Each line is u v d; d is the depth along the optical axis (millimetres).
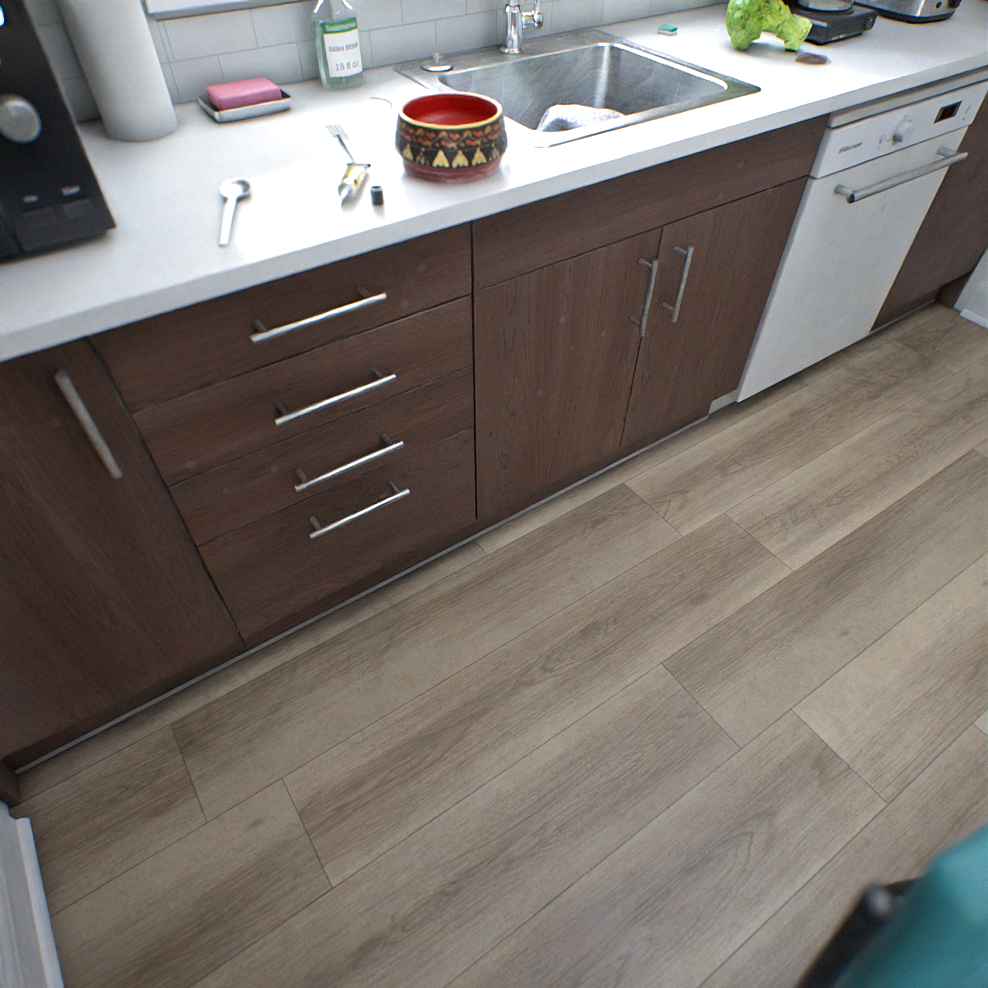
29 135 746
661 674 1466
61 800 1281
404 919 1154
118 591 1097
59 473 916
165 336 883
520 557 1679
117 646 1169
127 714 1386
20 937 1063
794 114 1255
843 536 1732
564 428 1531
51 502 936
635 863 1215
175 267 836
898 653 1505
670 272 1400
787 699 1430
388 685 1444
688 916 1160
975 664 1489
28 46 718
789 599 1600
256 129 1147
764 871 1208
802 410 2067
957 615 1574
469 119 1069
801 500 1815
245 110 1166
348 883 1190
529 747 1356
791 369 1985
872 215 1701
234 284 851
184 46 1178
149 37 1050
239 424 1031
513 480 1543
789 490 1840
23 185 788
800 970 1109
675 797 1293
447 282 1089
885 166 1595
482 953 1122
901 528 1751
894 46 1511
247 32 1218
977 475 1884
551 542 1711
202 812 1268
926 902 454
